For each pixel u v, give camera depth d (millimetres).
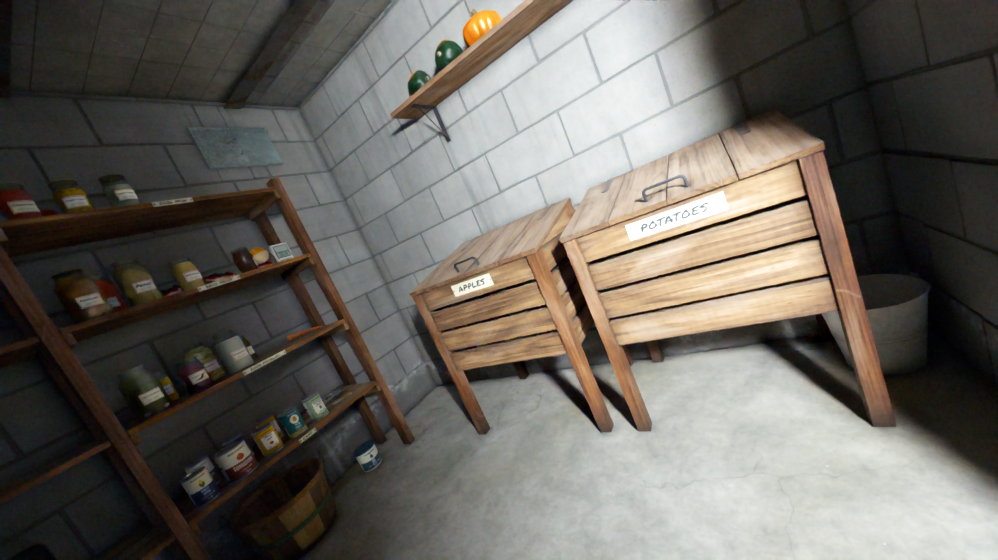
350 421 2013
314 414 1615
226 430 1563
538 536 1052
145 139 1596
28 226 1076
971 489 732
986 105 657
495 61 1579
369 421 2028
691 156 1199
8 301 1150
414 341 2512
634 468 1140
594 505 1072
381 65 1857
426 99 1661
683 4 1219
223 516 1484
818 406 1072
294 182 2103
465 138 1777
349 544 1363
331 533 1472
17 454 1137
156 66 1492
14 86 1310
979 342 916
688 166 1125
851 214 1204
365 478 1771
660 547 879
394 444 1985
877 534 727
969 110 701
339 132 2156
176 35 1392
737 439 1081
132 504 1297
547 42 1455
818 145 798
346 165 2225
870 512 767
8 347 981
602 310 1188
